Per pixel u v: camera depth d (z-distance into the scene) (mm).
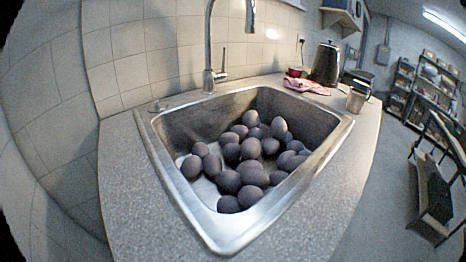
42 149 215
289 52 872
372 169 1414
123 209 170
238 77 705
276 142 518
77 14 176
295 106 566
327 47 624
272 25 684
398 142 1873
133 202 184
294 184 233
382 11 1994
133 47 359
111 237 128
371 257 629
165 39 417
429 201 631
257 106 674
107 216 152
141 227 155
